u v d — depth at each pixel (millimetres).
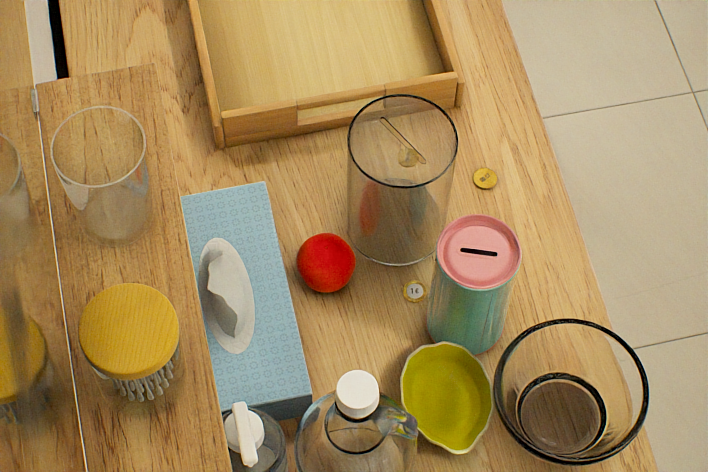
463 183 1411
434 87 1410
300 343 1269
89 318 1009
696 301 2244
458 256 1210
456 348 1297
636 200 2330
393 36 1486
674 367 2188
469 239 1219
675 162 2367
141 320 1010
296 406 1264
